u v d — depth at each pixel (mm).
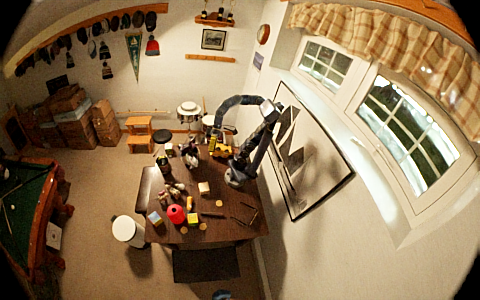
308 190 800
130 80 1693
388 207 401
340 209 575
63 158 1543
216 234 848
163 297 962
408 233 318
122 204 1520
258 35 1422
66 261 678
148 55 1521
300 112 881
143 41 1358
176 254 814
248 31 1559
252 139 827
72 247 852
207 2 1192
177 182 1033
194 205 948
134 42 1312
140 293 904
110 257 1040
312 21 680
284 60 1299
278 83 1161
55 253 629
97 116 1604
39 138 1235
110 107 1797
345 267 465
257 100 710
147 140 2025
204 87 2078
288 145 1023
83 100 1480
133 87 1787
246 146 859
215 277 777
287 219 1008
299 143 899
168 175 1053
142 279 1024
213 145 678
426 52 152
